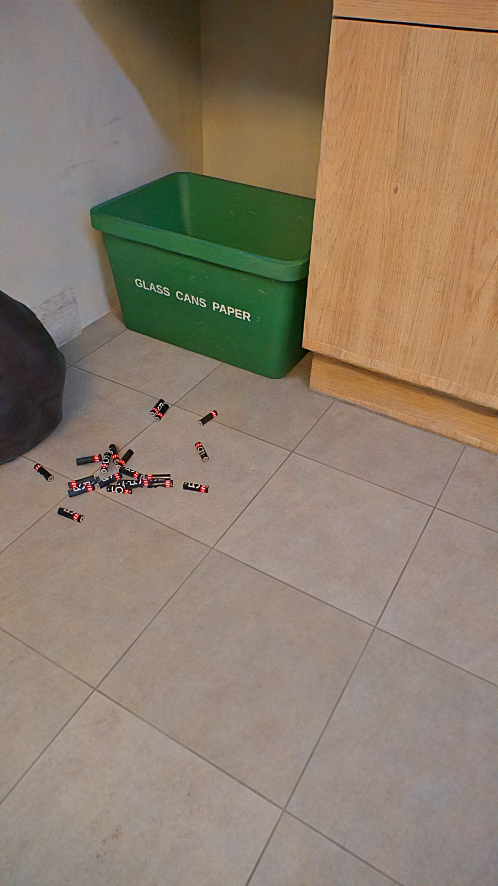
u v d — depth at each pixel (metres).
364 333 1.203
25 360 1.116
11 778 0.776
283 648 0.925
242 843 0.727
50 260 1.456
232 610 0.974
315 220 1.127
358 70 0.954
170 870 0.705
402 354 1.186
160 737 0.820
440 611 0.982
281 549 1.072
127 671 0.891
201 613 0.968
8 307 1.098
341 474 1.223
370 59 0.937
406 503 1.165
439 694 0.875
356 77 0.960
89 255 1.563
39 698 0.857
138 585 1.006
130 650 0.916
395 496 1.179
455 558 1.066
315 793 0.771
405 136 0.971
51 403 1.208
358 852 0.723
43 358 1.141
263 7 1.523
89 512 1.128
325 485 1.197
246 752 0.808
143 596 0.990
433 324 1.119
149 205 1.602
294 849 0.724
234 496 1.168
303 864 0.713
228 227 1.682
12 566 1.030
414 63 0.910
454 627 0.960
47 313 1.486
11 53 1.190
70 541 1.074
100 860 0.711
